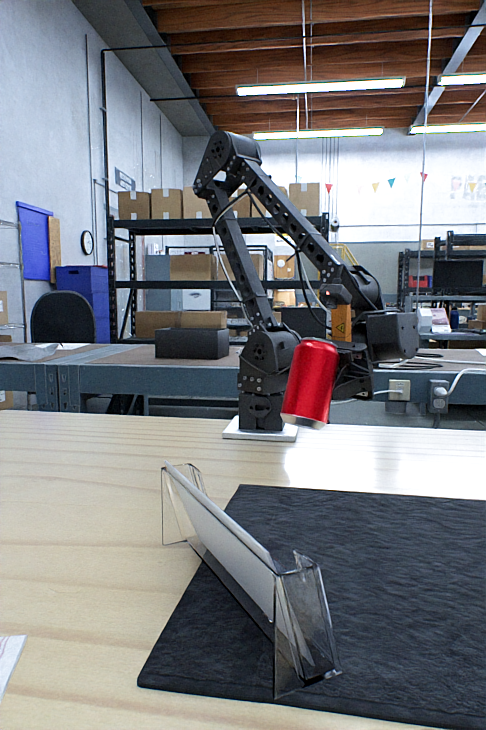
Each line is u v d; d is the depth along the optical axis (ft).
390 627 1.341
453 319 19.771
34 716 1.071
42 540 1.840
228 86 27.118
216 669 1.189
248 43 22.937
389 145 34.989
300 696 1.110
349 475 2.514
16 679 1.174
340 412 16.617
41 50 17.771
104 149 22.832
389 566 1.644
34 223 17.410
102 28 21.897
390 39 22.133
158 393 5.944
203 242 37.596
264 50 24.754
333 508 2.092
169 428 3.396
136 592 1.519
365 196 35.640
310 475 2.513
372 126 31.133
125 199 15.007
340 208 35.973
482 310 19.378
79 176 20.840
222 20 21.081
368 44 24.097
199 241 37.626
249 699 1.109
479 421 15.462
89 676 1.184
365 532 1.880
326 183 33.384
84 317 12.104
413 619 1.375
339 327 2.545
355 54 24.230
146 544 1.812
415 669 1.191
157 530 1.920
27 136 17.019
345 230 36.125
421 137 34.649
